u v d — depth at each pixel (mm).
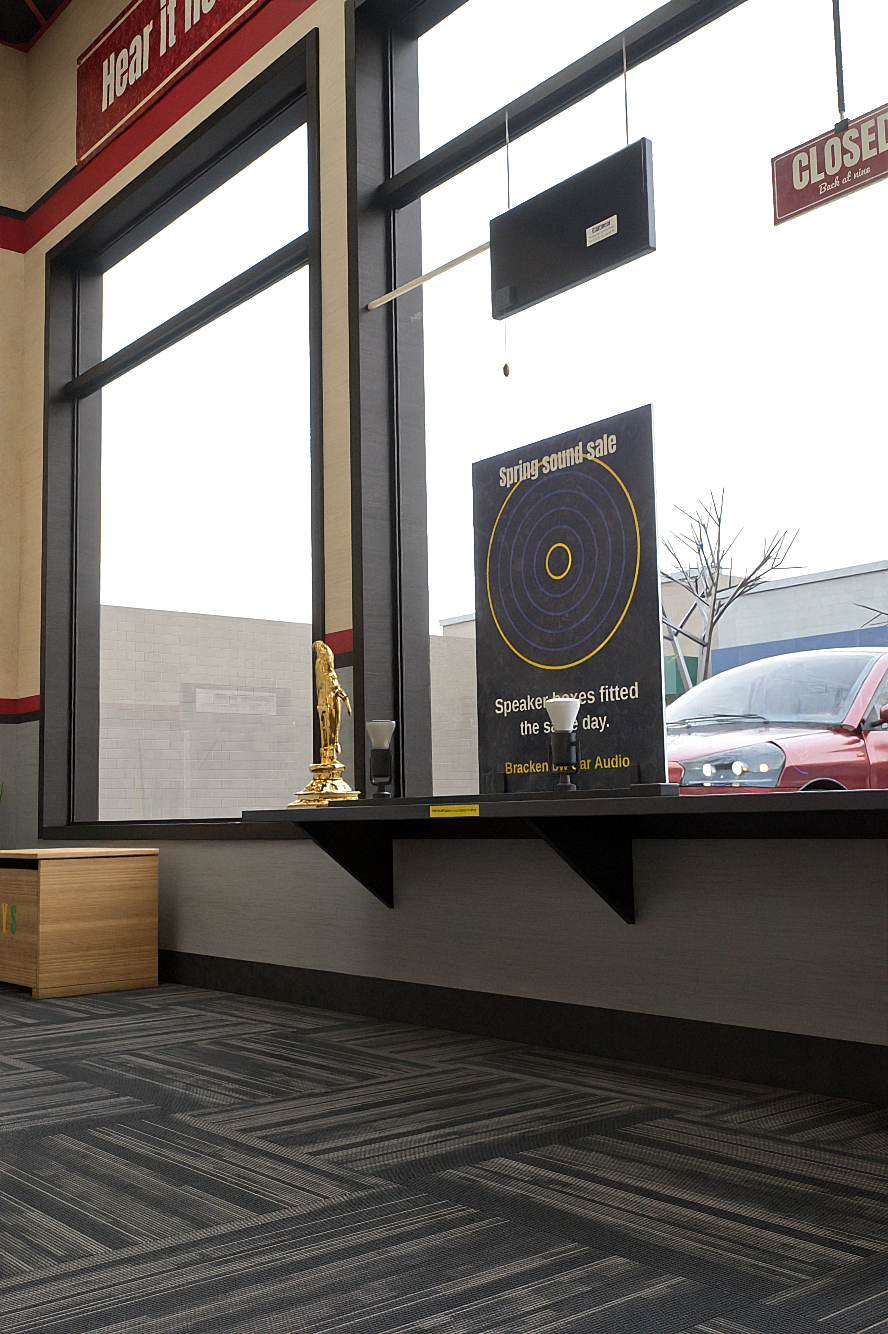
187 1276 1459
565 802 2367
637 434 2702
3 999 3831
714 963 2515
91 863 3946
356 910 3411
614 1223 1615
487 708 3014
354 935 3412
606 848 2625
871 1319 1296
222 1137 2097
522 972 2920
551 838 2532
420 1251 1526
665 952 2609
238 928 3854
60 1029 3244
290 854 3664
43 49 5400
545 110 3152
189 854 4102
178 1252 1541
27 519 5260
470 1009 3043
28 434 5300
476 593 3066
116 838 4470
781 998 2394
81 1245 1574
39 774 5000
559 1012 2821
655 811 2203
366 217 3581
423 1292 1394
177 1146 2045
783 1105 2242
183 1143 2064
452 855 3127
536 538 2919
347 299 3597
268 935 3728
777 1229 1579
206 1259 1514
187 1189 1804
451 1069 2622
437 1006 3134
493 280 3149
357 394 3514
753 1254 1492
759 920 2440
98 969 3927
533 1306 1348
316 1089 2455
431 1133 2094
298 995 3590
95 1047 2971
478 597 3060
